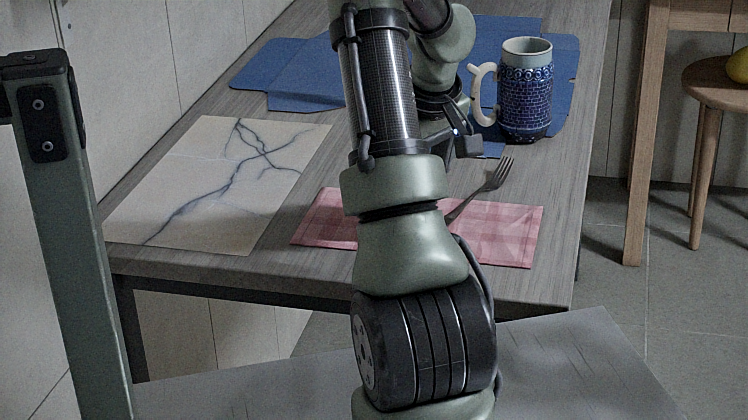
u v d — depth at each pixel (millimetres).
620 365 1014
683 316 2388
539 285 1155
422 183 685
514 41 1451
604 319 1082
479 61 1747
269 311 2131
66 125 530
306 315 2405
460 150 1058
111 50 1371
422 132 1105
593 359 1024
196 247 1252
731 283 2498
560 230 1258
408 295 685
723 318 2375
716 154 2881
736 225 2735
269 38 1893
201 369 1791
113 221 1316
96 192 1366
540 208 1302
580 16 1937
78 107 540
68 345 595
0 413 1191
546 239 1241
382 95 704
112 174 1405
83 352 600
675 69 2786
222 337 1877
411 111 712
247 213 1321
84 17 1294
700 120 2632
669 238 2690
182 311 1686
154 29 1490
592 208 2842
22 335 1221
